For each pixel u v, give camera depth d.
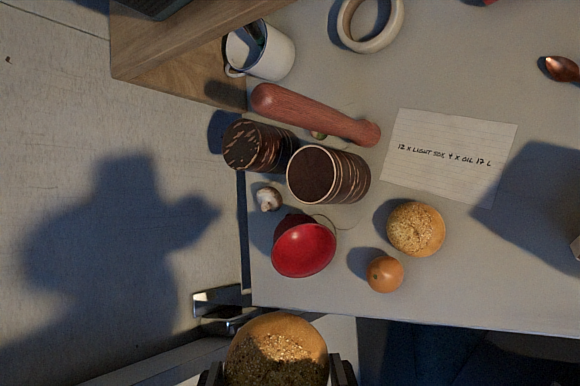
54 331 0.487
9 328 0.449
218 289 0.708
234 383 0.247
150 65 0.474
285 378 0.241
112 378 0.501
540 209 0.438
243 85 0.696
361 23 0.572
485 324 0.469
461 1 0.491
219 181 0.748
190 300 0.665
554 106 0.432
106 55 0.579
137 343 0.578
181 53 0.447
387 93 0.546
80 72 0.545
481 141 0.474
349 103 0.581
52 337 0.485
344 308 0.580
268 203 0.630
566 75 0.425
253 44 0.665
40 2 0.509
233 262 0.759
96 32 0.569
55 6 0.524
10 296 0.453
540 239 0.438
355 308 0.570
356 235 0.571
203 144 0.722
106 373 0.534
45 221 0.490
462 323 0.484
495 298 0.463
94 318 0.530
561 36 0.430
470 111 0.483
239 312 0.680
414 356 1.296
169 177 0.653
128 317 0.570
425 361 1.274
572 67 0.421
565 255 0.424
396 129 0.537
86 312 0.522
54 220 0.499
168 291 0.631
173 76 0.569
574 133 0.421
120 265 0.567
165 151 0.651
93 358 0.524
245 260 0.787
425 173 0.513
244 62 0.656
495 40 0.468
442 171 0.501
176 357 0.567
